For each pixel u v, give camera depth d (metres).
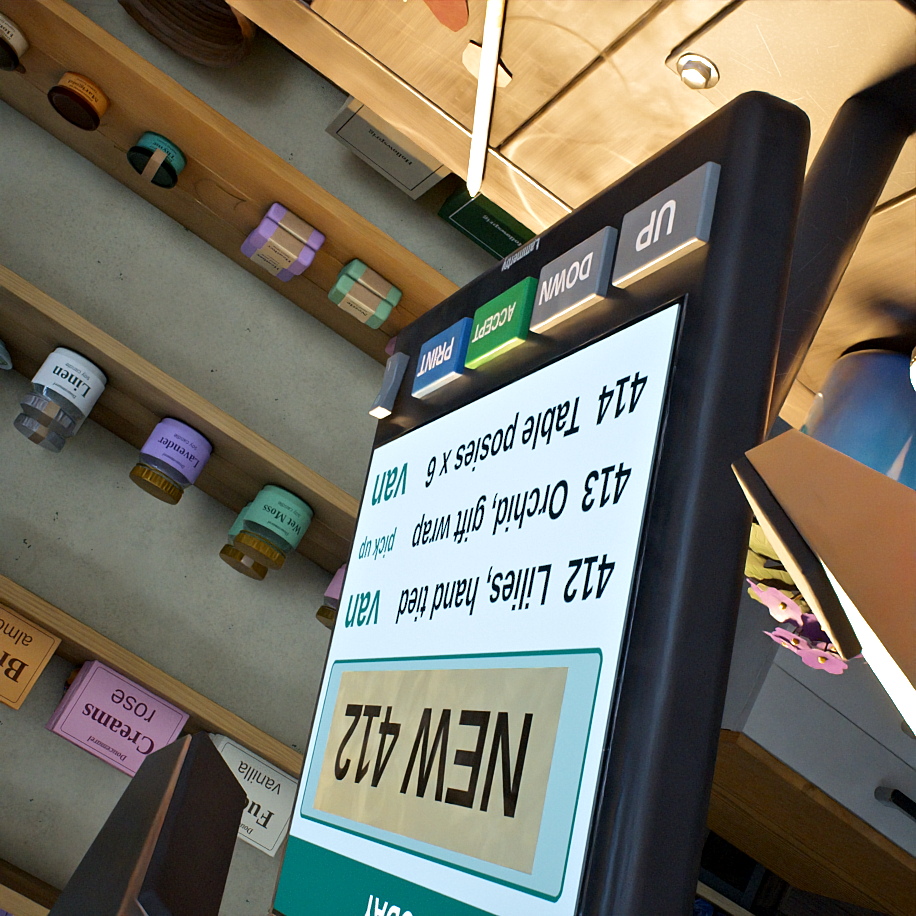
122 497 2.081
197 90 2.222
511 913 0.376
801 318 0.544
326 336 2.244
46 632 1.723
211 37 2.150
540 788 0.379
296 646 2.149
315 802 0.563
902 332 0.730
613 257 0.437
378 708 0.522
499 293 0.529
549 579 0.412
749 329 0.370
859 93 0.583
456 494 0.508
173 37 2.152
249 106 2.252
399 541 0.556
